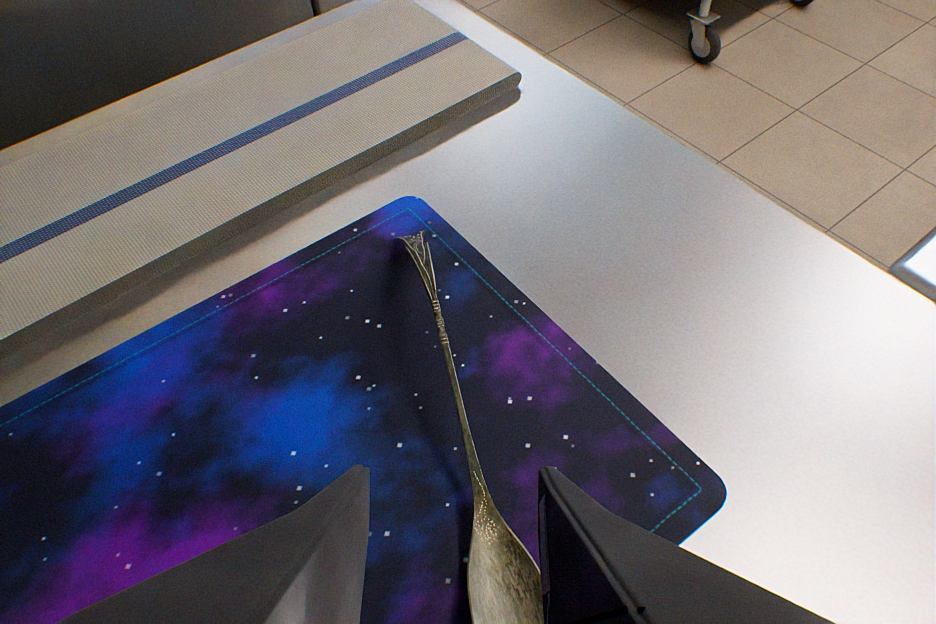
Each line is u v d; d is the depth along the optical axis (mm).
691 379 318
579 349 326
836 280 350
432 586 265
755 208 380
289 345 331
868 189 1758
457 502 284
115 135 410
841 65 2060
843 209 1720
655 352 327
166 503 286
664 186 392
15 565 273
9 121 490
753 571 268
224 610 75
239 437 303
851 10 2228
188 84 456
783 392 313
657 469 291
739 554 272
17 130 497
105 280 346
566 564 109
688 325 336
